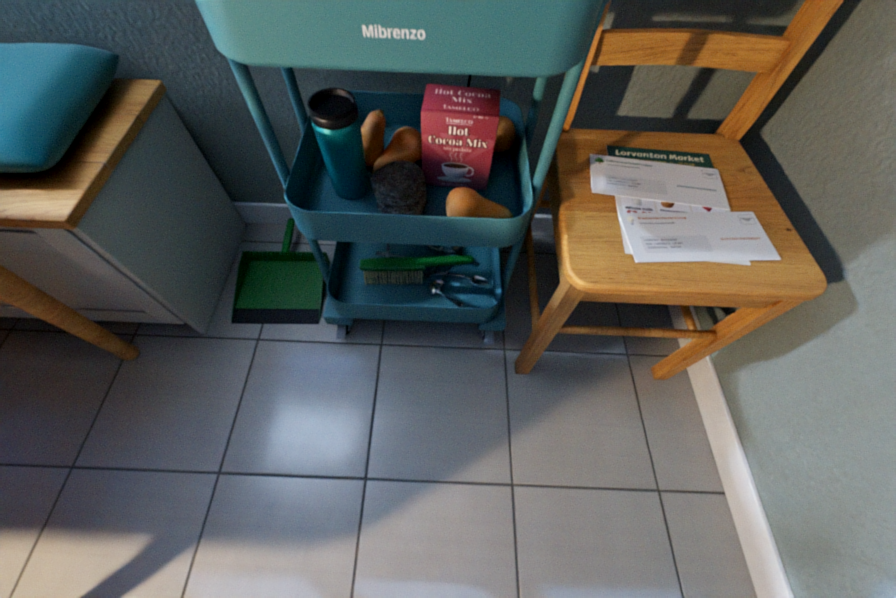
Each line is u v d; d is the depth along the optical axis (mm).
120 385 935
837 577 617
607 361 994
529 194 622
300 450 870
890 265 562
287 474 845
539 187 626
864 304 594
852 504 599
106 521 793
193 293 946
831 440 635
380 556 773
